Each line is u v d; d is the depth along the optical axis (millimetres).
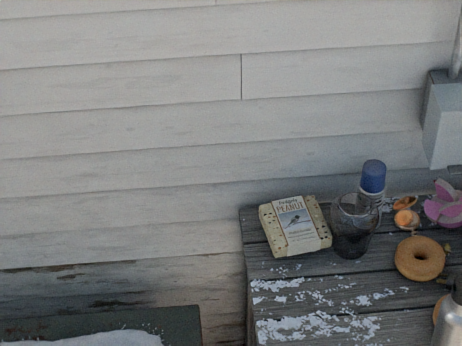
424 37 1758
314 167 1963
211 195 1993
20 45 1682
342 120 1882
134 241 2066
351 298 1847
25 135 1827
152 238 2065
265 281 1875
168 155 1907
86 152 1866
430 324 1807
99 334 2006
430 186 2039
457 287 1584
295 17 1704
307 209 1912
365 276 1883
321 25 1720
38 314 2203
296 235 1867
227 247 2104
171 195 1982
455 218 1924
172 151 1904
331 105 1857
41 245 2046
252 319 2238
